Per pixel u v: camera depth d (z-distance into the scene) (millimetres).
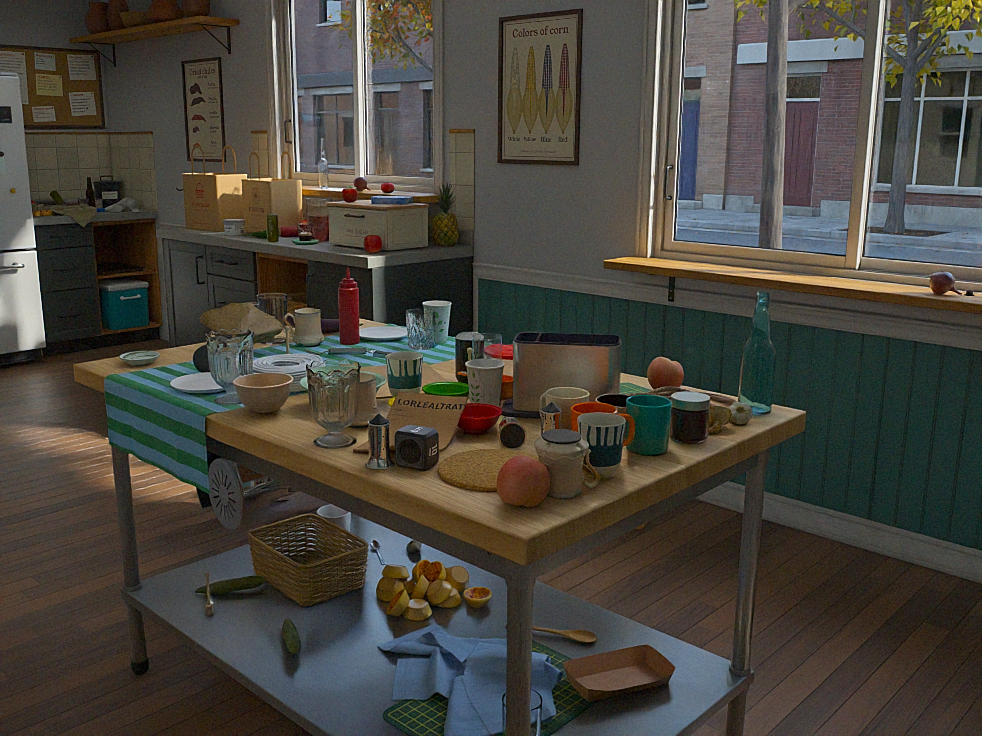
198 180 5049
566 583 3053
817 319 3303
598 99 3805
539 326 4213
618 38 3691
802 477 3447
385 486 1526
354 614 2339
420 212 4260
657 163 3692
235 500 3083
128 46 6380
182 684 2466
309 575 2349
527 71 4030
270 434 1780
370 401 1819
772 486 3539
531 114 4055
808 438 3405
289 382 1892
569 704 1964
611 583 3055
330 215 4357
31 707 2354
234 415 1900
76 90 6546
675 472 1599
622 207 3812
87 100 6612
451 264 4334
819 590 3010
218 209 4980
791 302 3376
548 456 1449
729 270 3411
